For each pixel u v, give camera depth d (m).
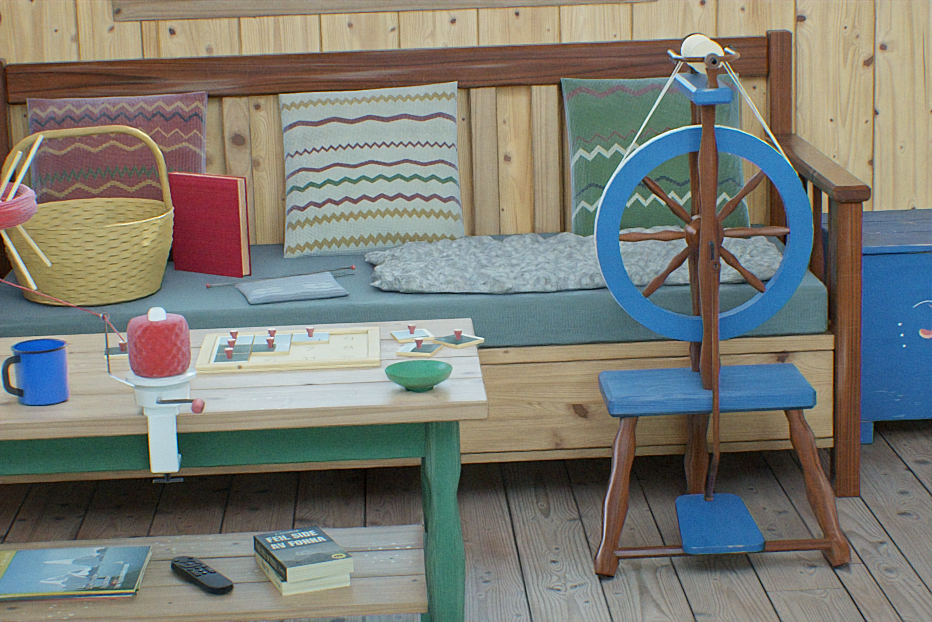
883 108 4.871
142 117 4.629
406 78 4.724
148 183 4.573
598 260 3.884
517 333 4.149
